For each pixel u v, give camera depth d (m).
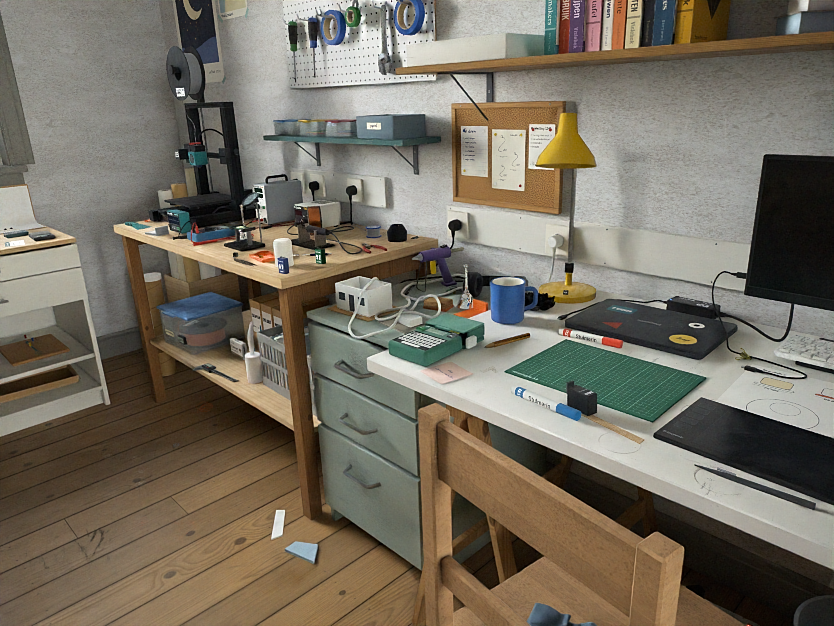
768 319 1.424
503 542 1.260
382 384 1.559
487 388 1.154
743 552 1.602
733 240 1.435
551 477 1.769
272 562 1.798
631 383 1.145
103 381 2.752
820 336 1.356
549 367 1.224
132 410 2.728
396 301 1.791
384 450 1.627
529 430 1.027
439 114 1.981
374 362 1.293
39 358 2.658
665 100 1.466
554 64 1.421
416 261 2.067
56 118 2.927
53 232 2.659
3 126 2.778
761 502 0.812
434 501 0.877
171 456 2.360
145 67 3.151
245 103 2.786
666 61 1.442
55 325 3.073
